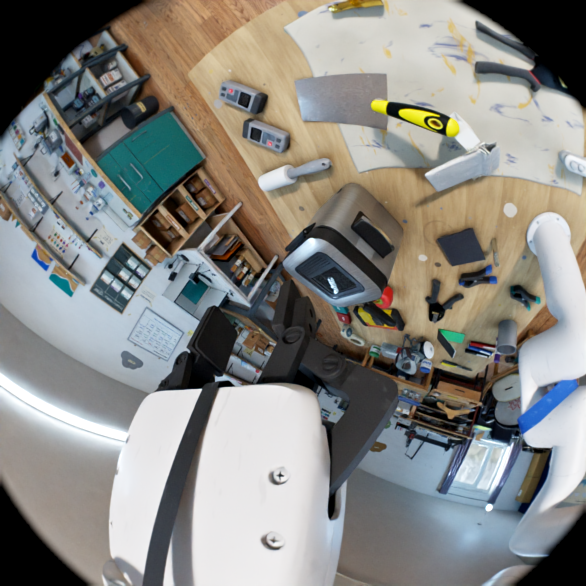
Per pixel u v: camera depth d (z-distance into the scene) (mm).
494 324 545
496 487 1947
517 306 420
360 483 2725
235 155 1446
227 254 2221
